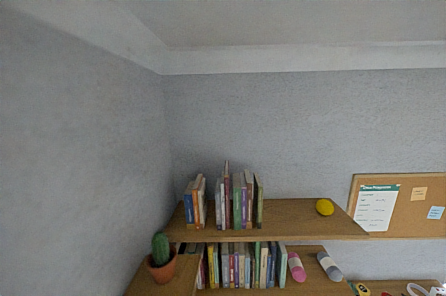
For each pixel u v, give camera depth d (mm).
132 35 443
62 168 290
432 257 974
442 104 738
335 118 756
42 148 260
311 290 719
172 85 720
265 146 793
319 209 720
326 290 717
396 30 510
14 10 228
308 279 764
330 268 762
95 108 363
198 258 538
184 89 724
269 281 719
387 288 974
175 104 741
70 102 307
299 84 717
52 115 275
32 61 249
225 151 801
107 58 402
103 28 362
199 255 548
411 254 969
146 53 544
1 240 212
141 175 543
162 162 710
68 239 298
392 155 804
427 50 642
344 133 775
